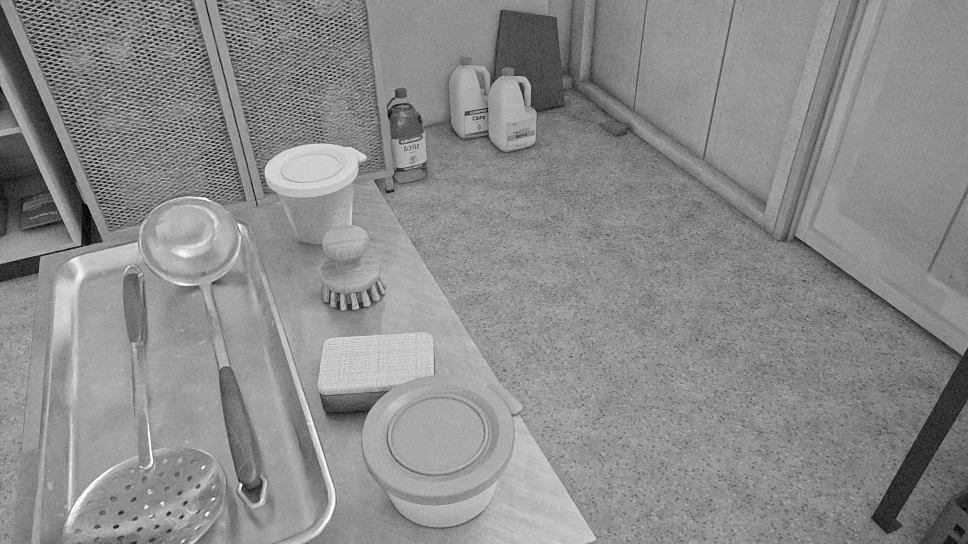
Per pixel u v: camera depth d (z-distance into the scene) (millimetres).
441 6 2640
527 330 1874
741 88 2212
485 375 682
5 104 1956
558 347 1821
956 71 1600
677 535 1397
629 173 2503
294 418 634
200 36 1902
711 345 1814
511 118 2557
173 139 2190
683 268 2068
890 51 1736
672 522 1419
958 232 1697
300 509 567
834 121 1913
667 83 2551
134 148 2001
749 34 2121
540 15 2784
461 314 1931
